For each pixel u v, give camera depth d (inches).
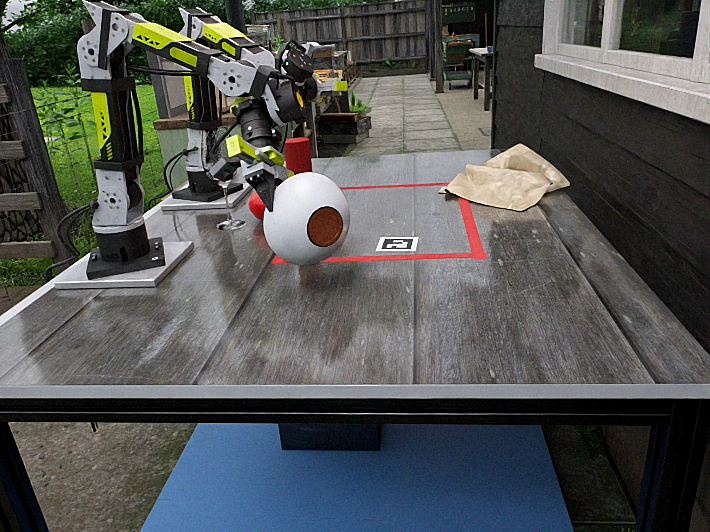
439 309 34.68
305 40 590.78
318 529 48.34
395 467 54.43
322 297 37.43
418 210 53.21
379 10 573.63
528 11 102.08
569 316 32.72
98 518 63.38
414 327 32.85
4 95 111.05
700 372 26.89
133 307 38.13
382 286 38.32
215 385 28.94
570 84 78.51
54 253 124.04
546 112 92.52
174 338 33.74
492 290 36.55
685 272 47.51
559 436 70.24
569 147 79.23
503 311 33.85
